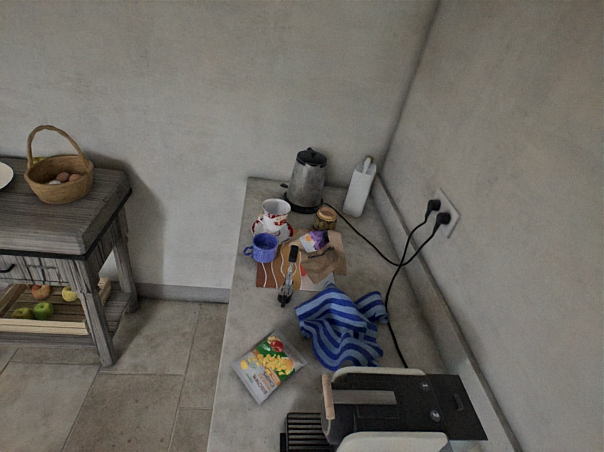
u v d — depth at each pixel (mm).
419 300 1067
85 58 1219
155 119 1366
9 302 1578
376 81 1332
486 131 863
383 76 1322
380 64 1295
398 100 1383
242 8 1157
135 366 1657
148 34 1186
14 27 1149
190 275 1906
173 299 2016
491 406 725
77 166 1348
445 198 1004
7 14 1125
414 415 555
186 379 1648
